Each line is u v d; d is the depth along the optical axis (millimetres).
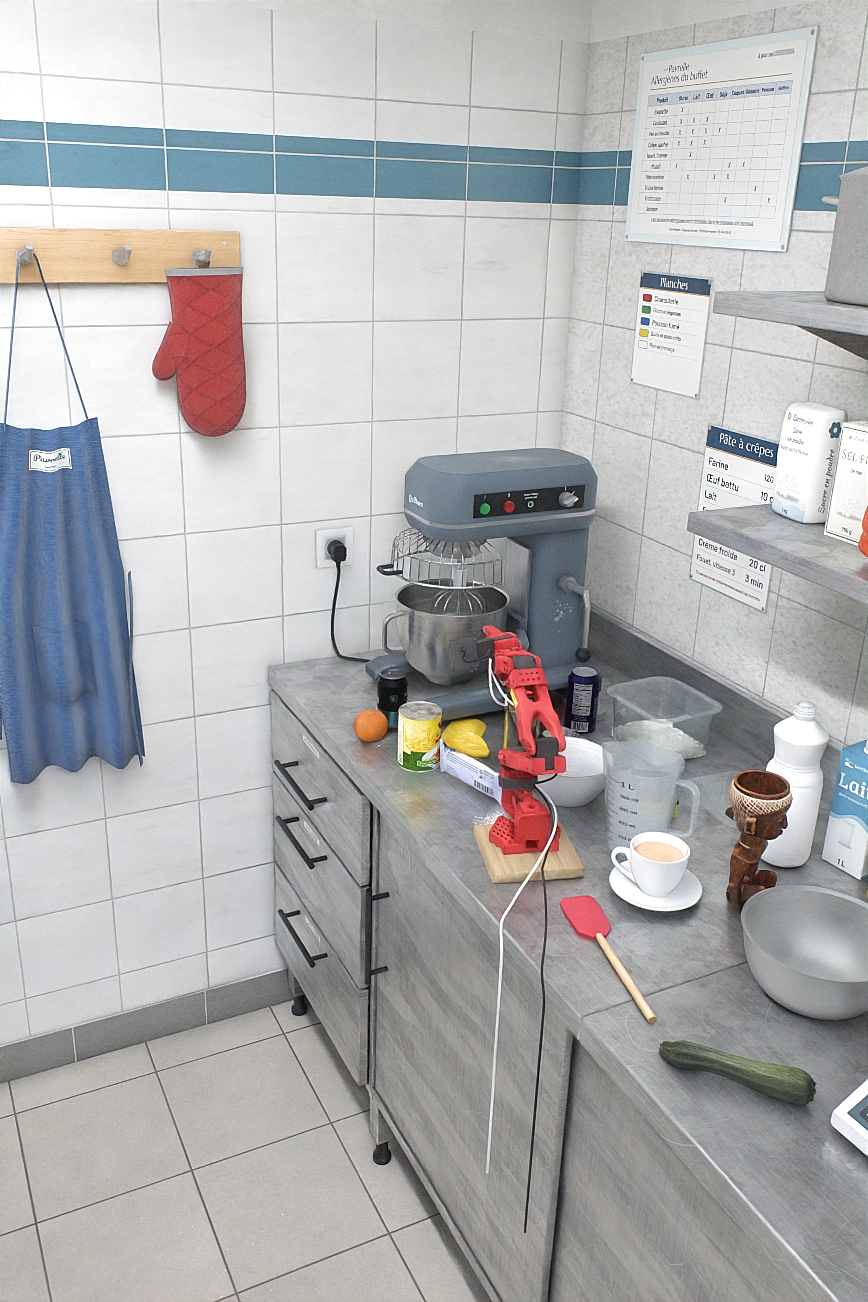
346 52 2029
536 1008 1531
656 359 2173
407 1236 2115
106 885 2399
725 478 2043
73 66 1846
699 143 1977
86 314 1987
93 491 2043
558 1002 1416
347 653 2466
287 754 2320
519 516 2081
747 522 1643
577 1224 1552
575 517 2138
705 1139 1194
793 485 1647
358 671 2353
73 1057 2503
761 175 1856
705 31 1935
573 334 2417
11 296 1923
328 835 2151
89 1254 2059
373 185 2134
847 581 1425
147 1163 2256
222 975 2617
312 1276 2030
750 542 1576
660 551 2248
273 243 2089
